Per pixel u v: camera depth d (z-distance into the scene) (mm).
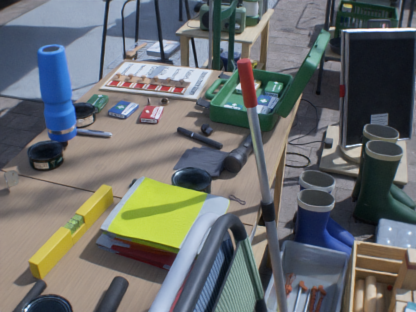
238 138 1270
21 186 1085
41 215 1004
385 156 1938
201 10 2630
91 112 1311
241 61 888
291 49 3880
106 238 934
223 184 1107
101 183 1102
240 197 1069
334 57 3063
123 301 824
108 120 1337
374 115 2401
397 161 1955
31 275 864
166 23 4345
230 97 1447
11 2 5029
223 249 795
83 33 4135
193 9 4705
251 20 2760
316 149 2665
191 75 1565
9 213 1006
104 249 927
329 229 1980
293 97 1218
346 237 1982
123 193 1073
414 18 4767
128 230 896
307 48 3912
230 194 1077
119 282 820
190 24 2794
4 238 942
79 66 3541
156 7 2645
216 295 754
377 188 2037
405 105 2433
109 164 1164
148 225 912
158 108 1363
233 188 1095
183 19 4444
